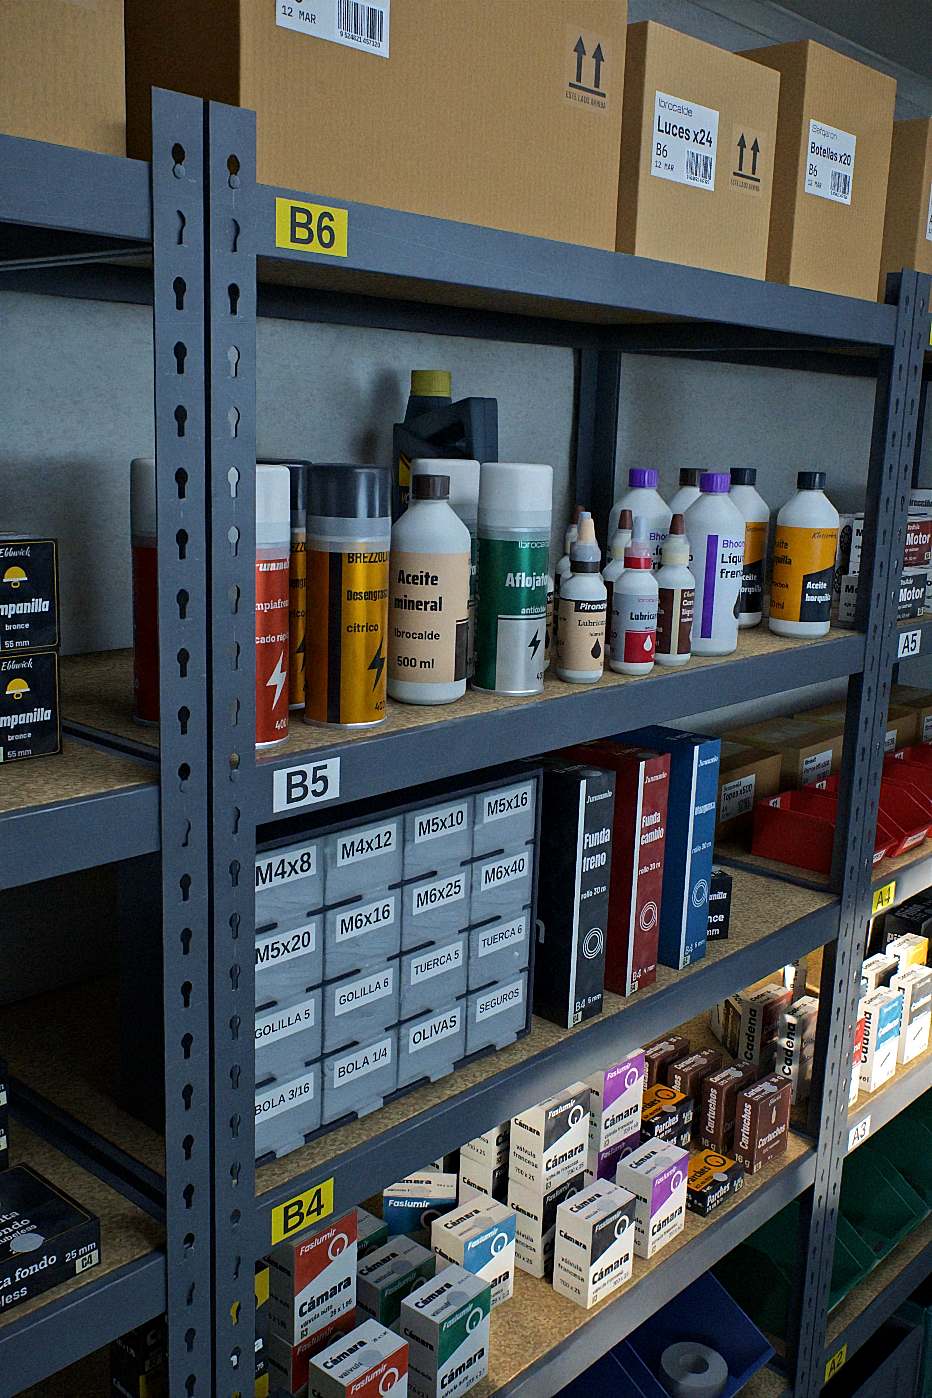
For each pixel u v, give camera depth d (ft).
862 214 4.809
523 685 3.853
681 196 4.014
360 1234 4.456
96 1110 3.664
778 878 5.799
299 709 3.578
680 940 4.716
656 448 6.601
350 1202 3.498
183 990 3.060
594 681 4.086
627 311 5.198
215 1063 3.055
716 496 4.559
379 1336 3.968
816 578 5.021
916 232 5.191
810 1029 6.064
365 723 3.389
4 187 2.363
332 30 2.934
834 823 6.105
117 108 2.585
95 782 2.820
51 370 4.133
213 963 3.005
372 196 3.096
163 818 2.834
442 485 3.618
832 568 5.054
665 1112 5.382
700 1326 6.084
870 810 5.503
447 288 4.518
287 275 4.268
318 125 2.951
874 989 6.542
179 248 2.637
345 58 2.975
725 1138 5.622
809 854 5.854
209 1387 3.210
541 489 3.756
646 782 4.379
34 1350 2.821
